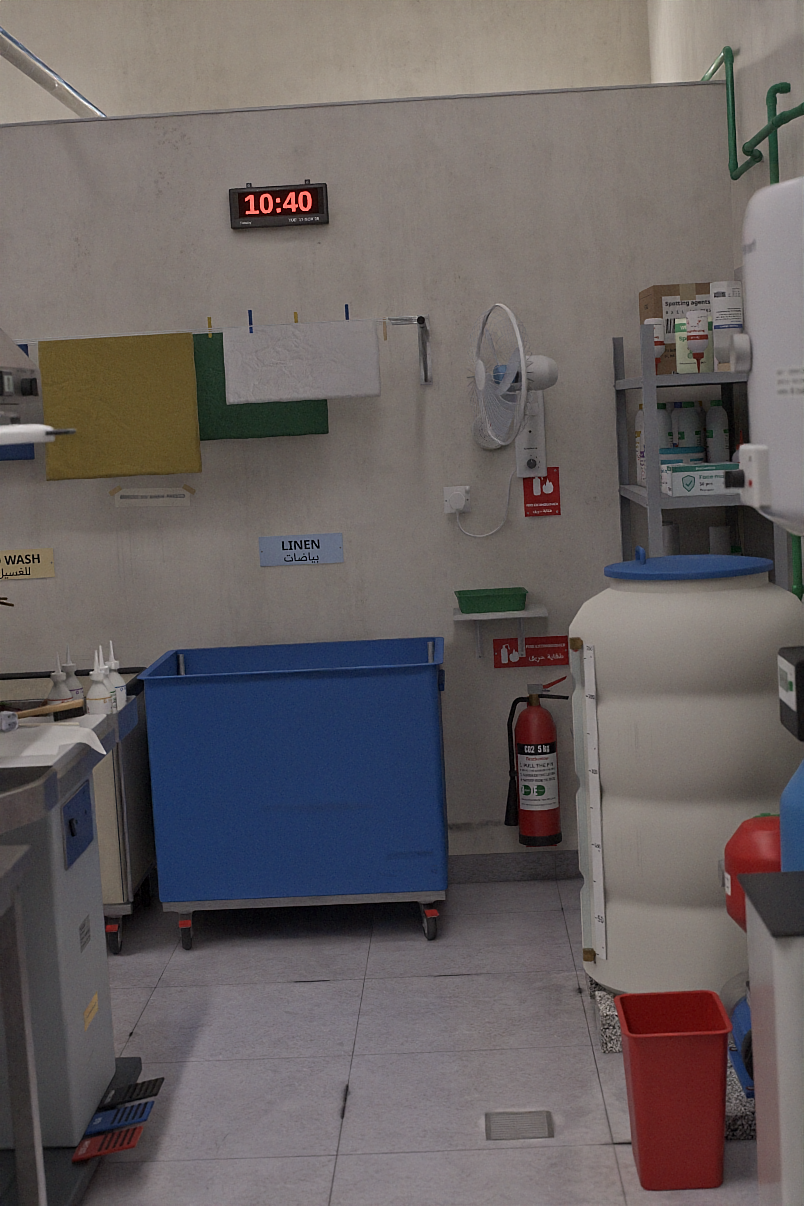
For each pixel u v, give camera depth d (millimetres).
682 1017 3722
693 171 5683
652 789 4259
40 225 5766
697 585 4281
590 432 5780
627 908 4355
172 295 5776
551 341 5753
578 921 5438
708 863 4240
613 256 5719
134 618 5891
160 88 7719
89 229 5762
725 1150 3712
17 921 2938
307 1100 4119
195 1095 4185
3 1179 3557
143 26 7693
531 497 5804
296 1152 3826
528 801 5755
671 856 4258
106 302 5785
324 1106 4077
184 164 5731
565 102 5673
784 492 2783
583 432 5781
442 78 7677
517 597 5649
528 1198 3539
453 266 5738
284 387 5459
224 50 7693
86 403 5606
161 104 7726
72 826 3792
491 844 5932
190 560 5865
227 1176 3720
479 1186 3608
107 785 5309
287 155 5718
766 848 3767
